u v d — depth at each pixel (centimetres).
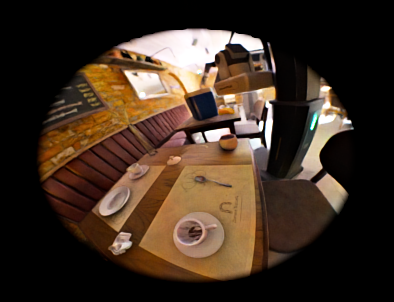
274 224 33.3
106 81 94.3
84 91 71.5
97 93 83.3
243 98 210.8
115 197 38.7
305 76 23.9
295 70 24.0
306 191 39.5
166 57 199.9
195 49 198.1
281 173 63.8
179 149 62.2
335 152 27.5
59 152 61.1
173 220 24.8
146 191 38.0
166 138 175.2
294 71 24.6
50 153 54.1
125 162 105.1
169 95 221.3
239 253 14.3
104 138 87.0
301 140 42.1
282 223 32.3
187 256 16.1
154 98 177.4
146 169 50.4
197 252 15.7
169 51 175.5
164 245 19.2
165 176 43.1
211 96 95.2
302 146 46.2
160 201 32.0
